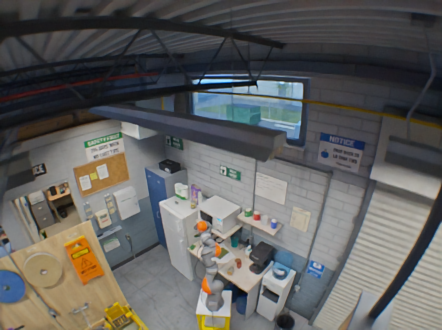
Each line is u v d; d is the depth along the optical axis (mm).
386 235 1569
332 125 1758
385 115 1003
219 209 2804
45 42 982
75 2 510
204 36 1504
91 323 2248
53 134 2398
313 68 1628
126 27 841
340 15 742
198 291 3234
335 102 1679
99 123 2859
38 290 1670
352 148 1679
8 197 2053
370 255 1717
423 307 1298
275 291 2571
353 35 1069
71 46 1177
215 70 2372
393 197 1469
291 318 2370
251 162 2549
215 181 3105
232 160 2755
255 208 2717
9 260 1420
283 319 2467
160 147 3770
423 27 517
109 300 2430
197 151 3189
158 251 4107
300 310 2638
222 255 2886
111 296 2446
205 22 1084
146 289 3226
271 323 2608
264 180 2477
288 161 2167
